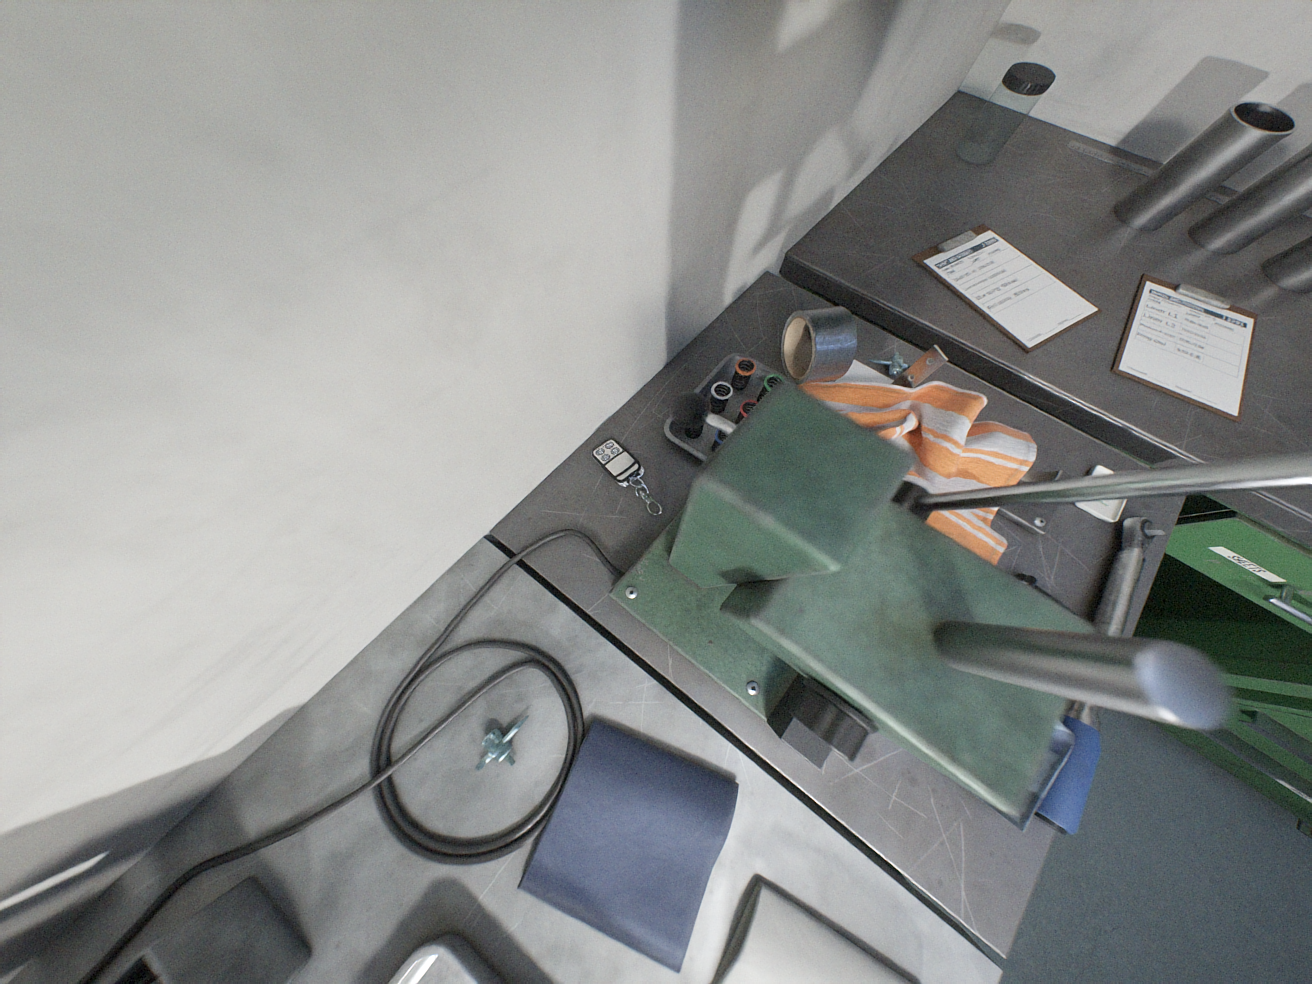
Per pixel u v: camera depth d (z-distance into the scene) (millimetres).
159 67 99
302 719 354
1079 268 573
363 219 153
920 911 310
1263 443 469
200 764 298
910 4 381
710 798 320
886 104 505
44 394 120
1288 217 530
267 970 274
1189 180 539
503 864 318
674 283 380
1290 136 579
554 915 307
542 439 380
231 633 238
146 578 178
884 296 549
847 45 341
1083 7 599
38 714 181
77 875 273
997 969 299
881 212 613
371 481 245
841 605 136
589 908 305
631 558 410
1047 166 660
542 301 258
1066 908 982
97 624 175
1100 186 643
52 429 126
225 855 314
